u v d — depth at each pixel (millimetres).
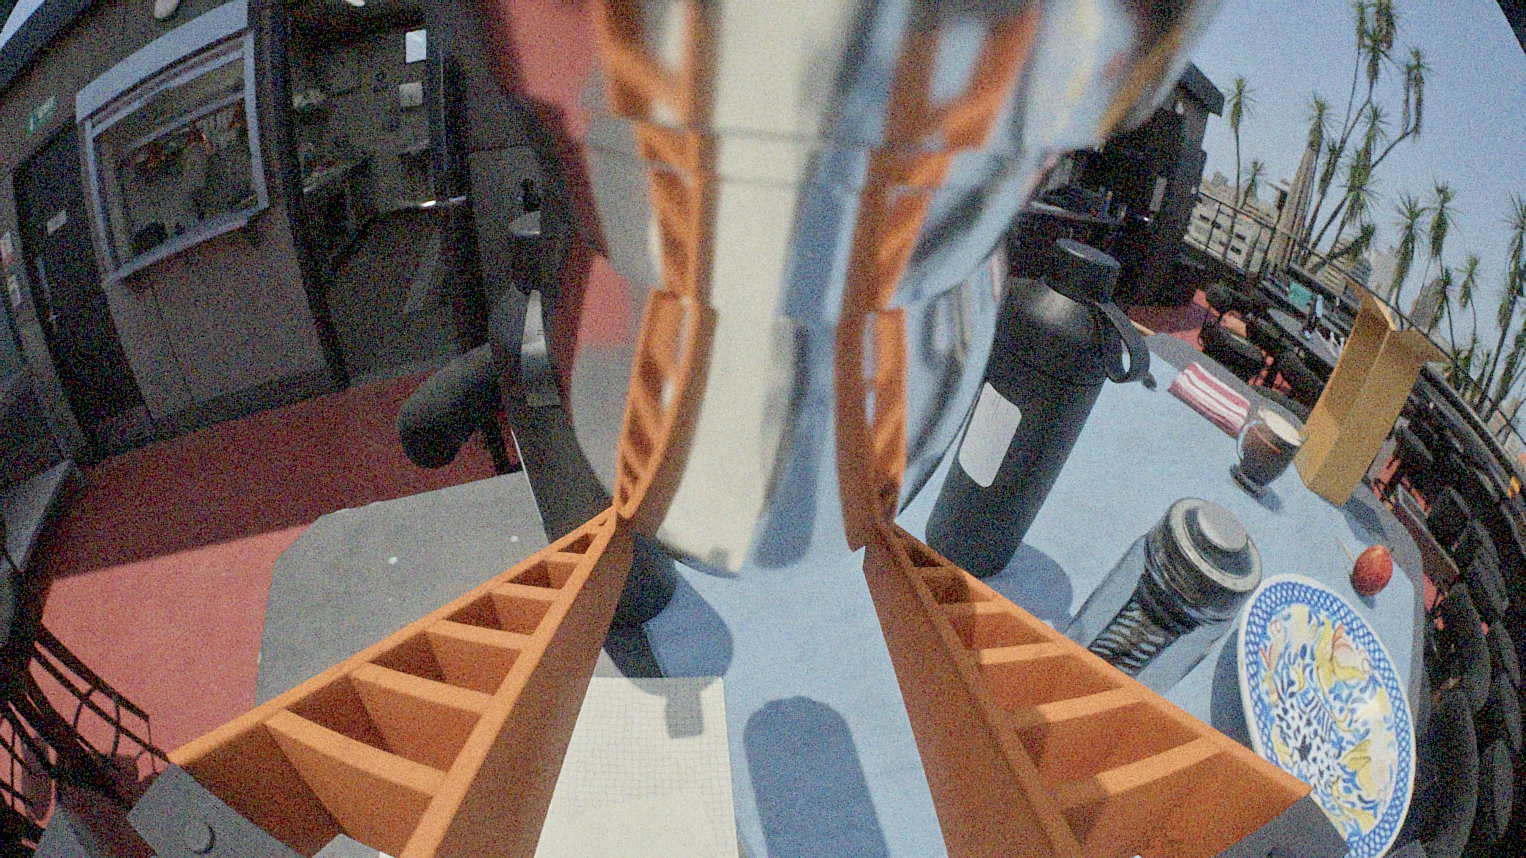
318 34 3277
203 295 1536
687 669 343
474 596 74
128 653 775
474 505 445
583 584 83
